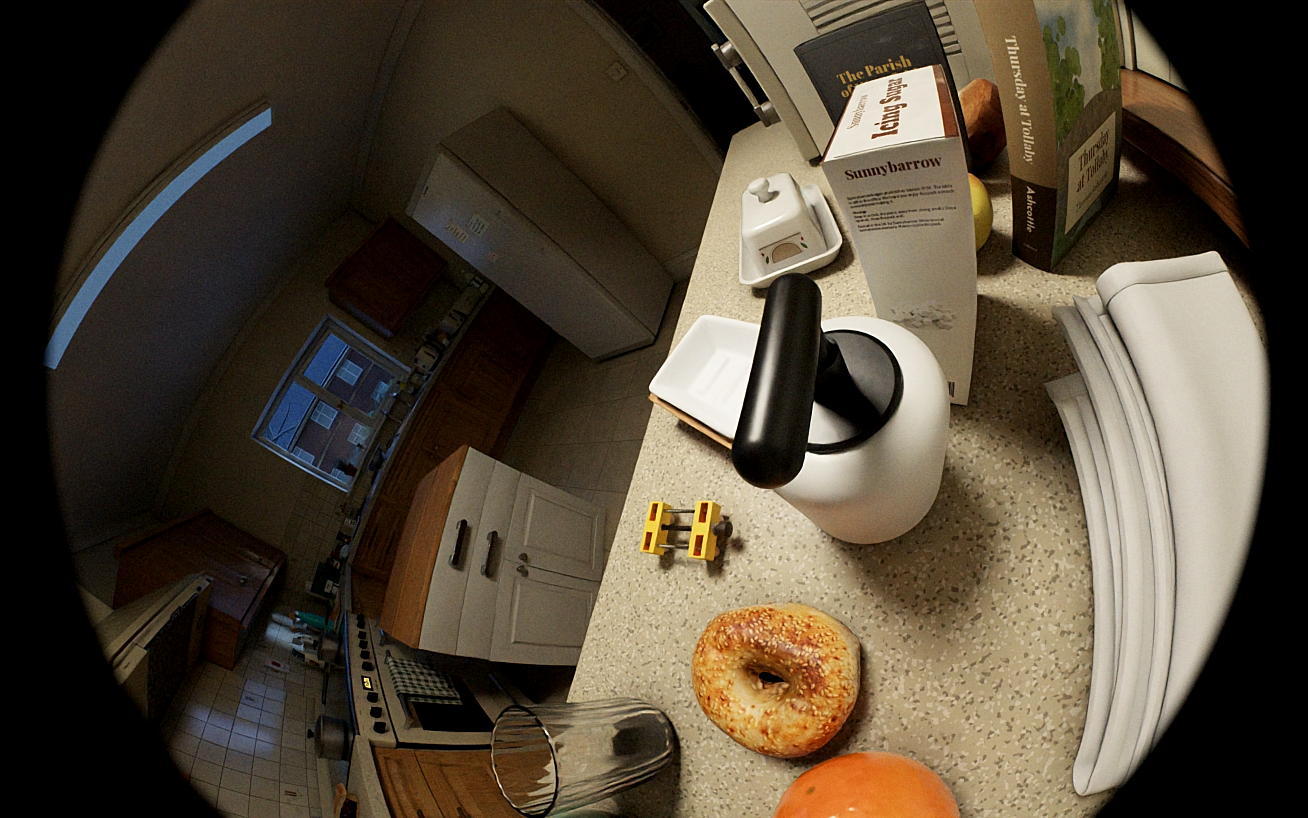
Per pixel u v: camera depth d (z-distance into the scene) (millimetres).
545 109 1457
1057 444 105
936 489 122
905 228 97
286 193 1188
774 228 285
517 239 1590
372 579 1708
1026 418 124
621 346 2244
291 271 1834
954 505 136
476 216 1485
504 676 1246
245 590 836
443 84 1301
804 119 349
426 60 1144
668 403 281
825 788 63
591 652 229
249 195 868
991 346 156
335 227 2140
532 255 1675
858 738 98
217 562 810
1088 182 89
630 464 1709
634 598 237
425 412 2322
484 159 1336
